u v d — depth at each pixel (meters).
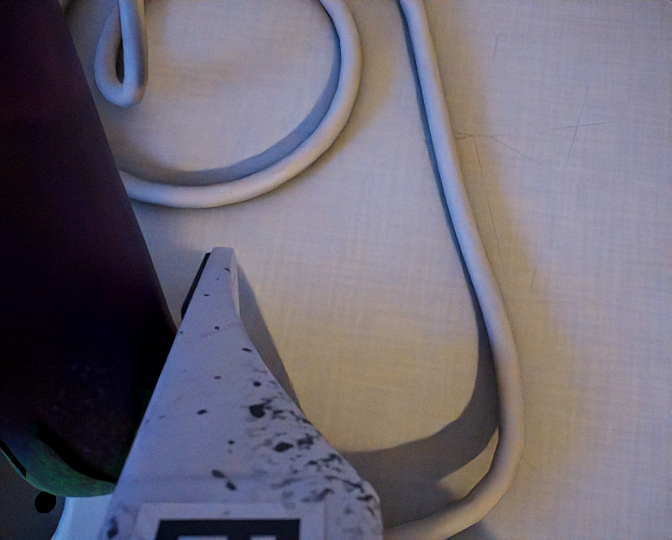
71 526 0.167
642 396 0.211
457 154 0.230
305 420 0.076
